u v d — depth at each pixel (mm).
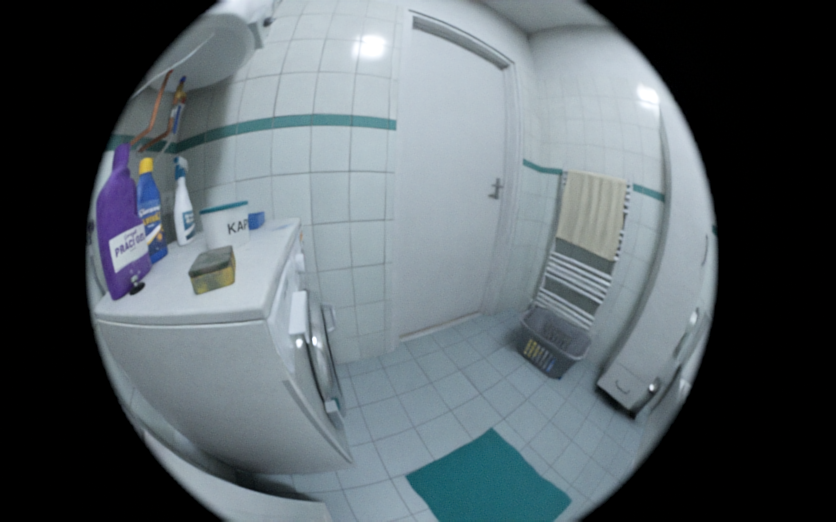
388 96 628
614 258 689
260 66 356
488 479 377
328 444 308
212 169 449
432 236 1101
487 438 576
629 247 623
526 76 818
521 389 813
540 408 663
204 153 405
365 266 867
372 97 608
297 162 601
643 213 490
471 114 915
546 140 1039
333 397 372
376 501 320
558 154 988
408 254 1077
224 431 178
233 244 308
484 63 793
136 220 111
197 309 130
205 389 147
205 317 134
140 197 126
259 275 217
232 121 416
